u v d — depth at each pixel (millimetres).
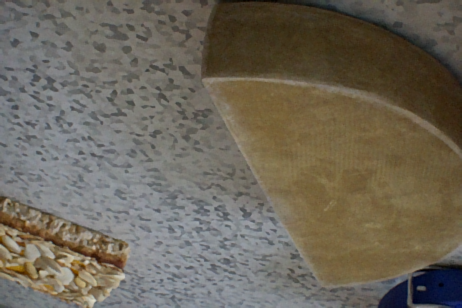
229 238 377
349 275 326
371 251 306
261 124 247
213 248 388
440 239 294
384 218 284
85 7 263
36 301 483
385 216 283
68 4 263
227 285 419
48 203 377
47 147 337
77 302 427
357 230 293
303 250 311
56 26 273
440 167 255
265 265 394
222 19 241
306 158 259
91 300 418
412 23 246
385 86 234
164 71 284
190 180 340
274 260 388
